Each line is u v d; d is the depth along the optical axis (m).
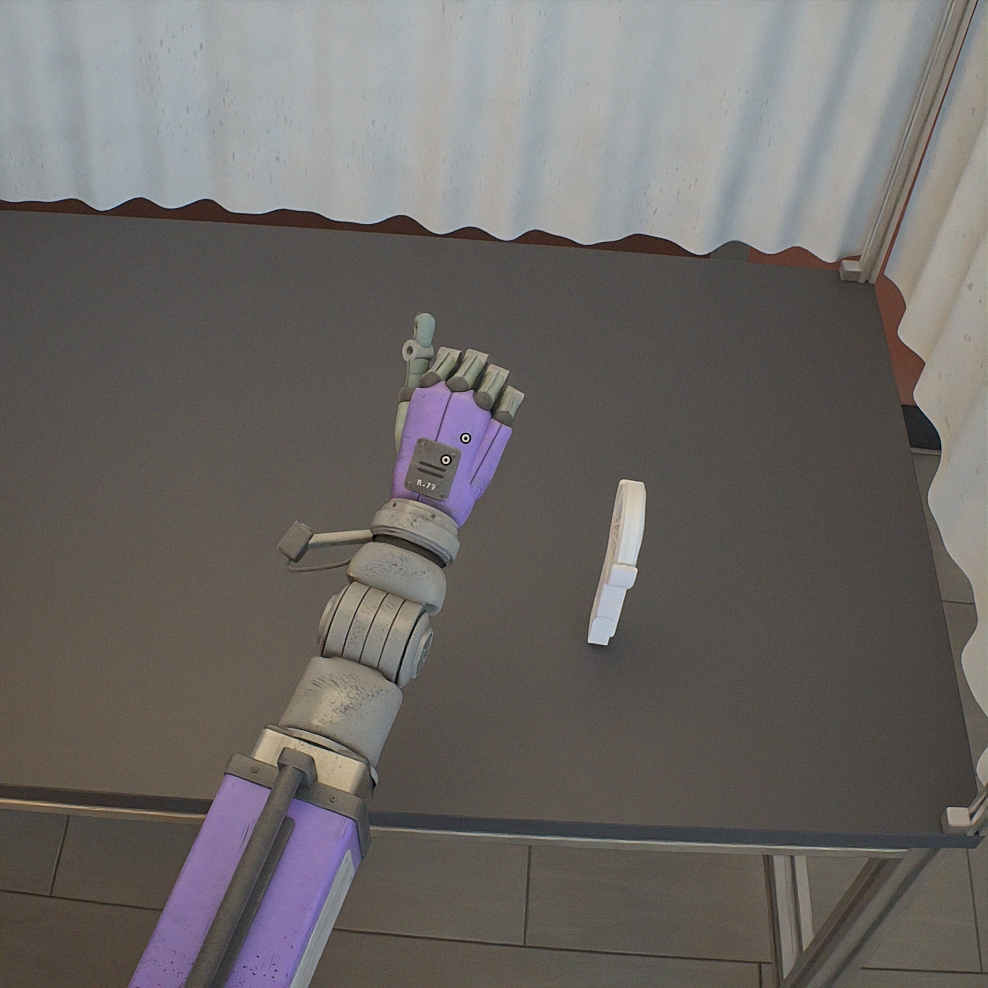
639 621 1.332
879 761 1.259
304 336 1.522
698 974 1.849
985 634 1.282
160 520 1.356
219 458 1.409
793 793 1.232
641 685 1.289
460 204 1.621
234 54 1.473
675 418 1.494
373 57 1.470
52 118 1.539
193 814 1.228
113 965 1.786
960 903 1.940
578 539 1.385
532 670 1.289
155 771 1.193
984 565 1.363
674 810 1.213
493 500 1.406
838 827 1.215
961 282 1.480
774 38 1.447
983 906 1.940
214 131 1.565
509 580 1.348
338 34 1.454
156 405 1.444
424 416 1.071
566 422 1.477
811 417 1.512
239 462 1.408
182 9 1.442
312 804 0.944
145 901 1.845
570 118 1.535
